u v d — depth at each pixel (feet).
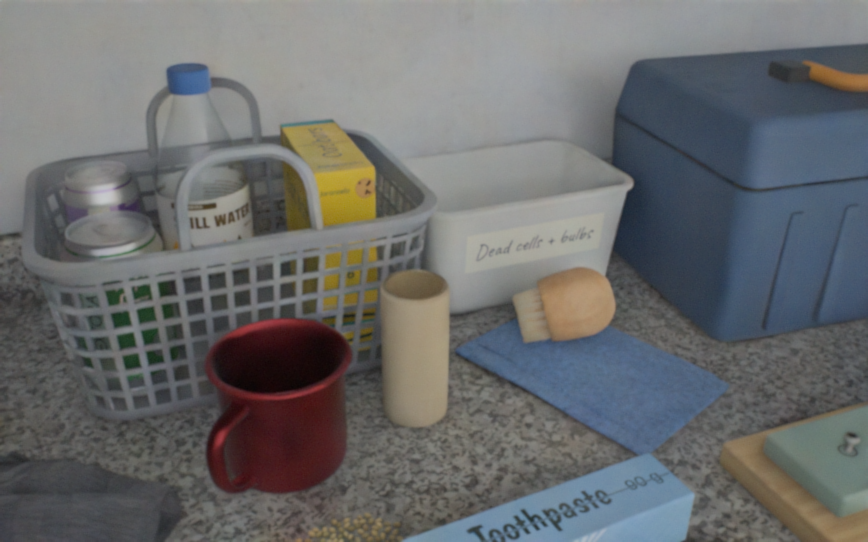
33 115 2.229
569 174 2.641
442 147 2.689
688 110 2.183
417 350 1.794
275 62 2.387
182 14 2.245
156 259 1.695
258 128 2.315
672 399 1.947
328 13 2.377
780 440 1.692
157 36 2.248
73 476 1.547
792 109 2.013
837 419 1.754
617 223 2.411
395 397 1.868
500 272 2.310
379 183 2.321
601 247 2.414
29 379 2.052
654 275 2.455
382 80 2.520
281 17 2.337
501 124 2.726
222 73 2.350
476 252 2.239
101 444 1.837
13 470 1.573
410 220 1.883
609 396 1.959
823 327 2.300
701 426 1.910
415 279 1.871
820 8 2.958
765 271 2.117
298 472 1.670
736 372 2.103
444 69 2.573
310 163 1.951
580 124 2.830
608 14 2.682
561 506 1.503
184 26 2.260
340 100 2.503
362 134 2.391
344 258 1.883
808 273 2.167
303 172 1.766
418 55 2.524
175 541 1.588
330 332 1.766
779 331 2.245
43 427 1.888
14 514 1.460
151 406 1.894
